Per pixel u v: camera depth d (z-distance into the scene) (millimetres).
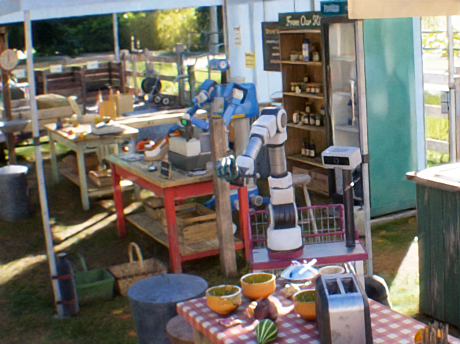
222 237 5645
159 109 11656
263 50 9453
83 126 8630
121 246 6501
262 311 2510
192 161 5864
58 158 10921
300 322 2567
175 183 5524
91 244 6561
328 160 3398
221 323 2549
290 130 8611
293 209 3368
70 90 18072
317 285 2437
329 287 2467
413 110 7155
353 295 2311
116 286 5396
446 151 9740
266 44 9382
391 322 2542
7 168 7391
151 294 3618
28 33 4589
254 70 9819
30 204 8125
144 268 5648
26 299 5177
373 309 2662
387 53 6910
